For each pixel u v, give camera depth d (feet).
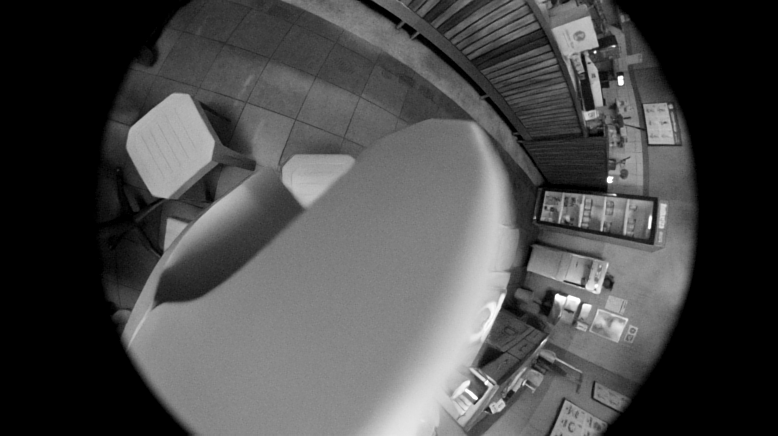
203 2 1.378
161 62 1.347
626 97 5.397
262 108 2.563
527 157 7.579
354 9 2.934
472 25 2.718
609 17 3.394
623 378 3.278
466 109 5.027
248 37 2.091
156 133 0.954
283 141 2.863
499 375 2.900
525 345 4.142
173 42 1.355
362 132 3.585
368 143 3.685
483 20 2.506
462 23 2.753
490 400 2.543
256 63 2.312
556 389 3.653
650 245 3.594
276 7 2.156
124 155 1.308
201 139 1.240
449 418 2.911
